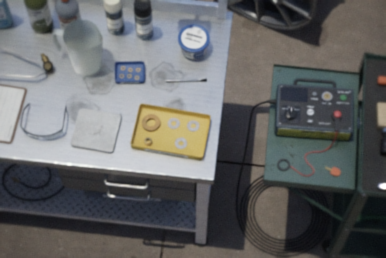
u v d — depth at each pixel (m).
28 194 3.666
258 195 3.871
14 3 3.367
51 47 3.281
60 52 3.272
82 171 3.165
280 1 4.030
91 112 3.145
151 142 3.091
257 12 4.196
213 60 3.257
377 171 2.997
